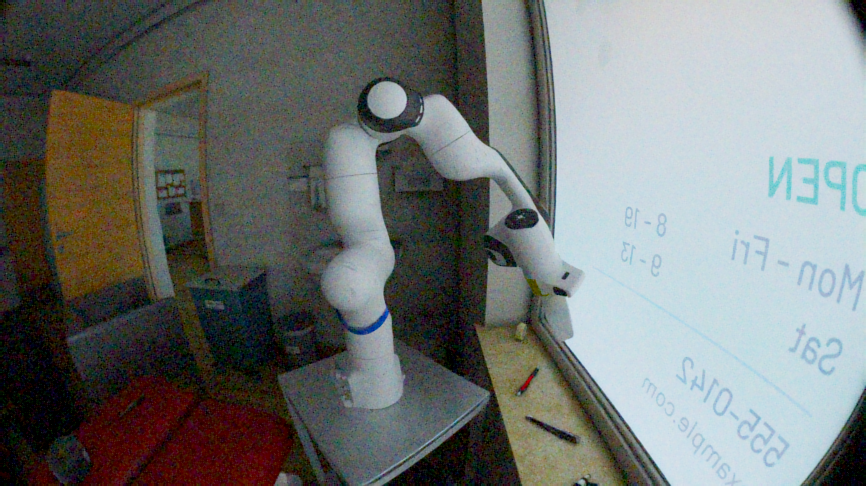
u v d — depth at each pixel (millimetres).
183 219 5221
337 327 1858
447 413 563
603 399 473
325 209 1706
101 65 1444
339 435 489
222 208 1711
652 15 296
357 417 547
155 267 1934
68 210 929
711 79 223
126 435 345
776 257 151
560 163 762
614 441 381
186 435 448
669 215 352
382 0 1468
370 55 1541
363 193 517
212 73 1542
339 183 504
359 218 523
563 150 735
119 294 1105
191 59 1512
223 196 1704
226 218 1731
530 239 508
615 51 430
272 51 1526
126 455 290
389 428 519
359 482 376
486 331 935
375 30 1509
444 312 1825
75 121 896
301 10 1473
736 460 122
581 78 585
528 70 808
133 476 259
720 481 128
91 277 1134
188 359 1149
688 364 277
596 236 586
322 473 743
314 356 1665
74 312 711
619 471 329
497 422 703
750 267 191
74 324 616
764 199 169
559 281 524
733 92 191
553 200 807
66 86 1434
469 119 1224
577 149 655
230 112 1599
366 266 494
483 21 781
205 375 1455
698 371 253
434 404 594
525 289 938
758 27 112
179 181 5033
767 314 154
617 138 481
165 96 1592
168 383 618
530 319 951
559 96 720
